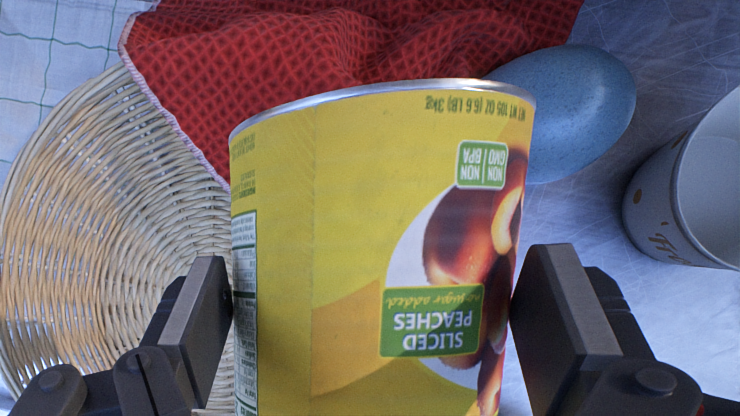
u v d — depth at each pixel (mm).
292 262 110
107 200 289
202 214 290
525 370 104
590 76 201
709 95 240
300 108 101
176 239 296
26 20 301
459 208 99
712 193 242
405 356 106
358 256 102
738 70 237
